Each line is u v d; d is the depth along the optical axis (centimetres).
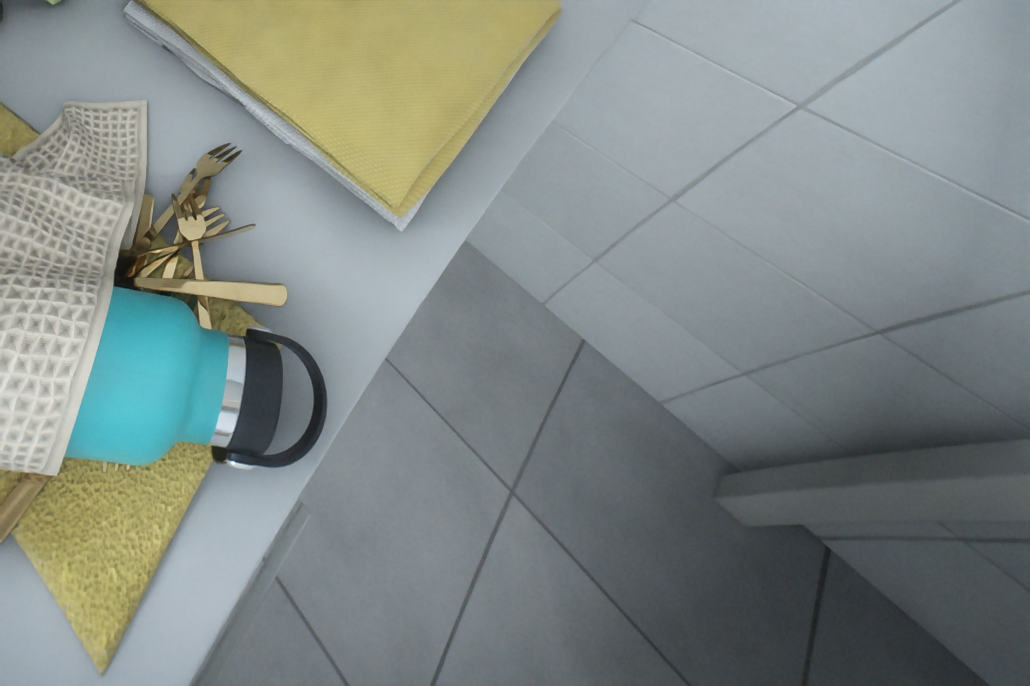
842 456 101.4
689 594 110.1
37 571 36.7
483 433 118.9
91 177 46.1
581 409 122.3
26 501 37.6
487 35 53.8
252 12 54.5
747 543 114.3
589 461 118.0
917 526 100.0
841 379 93.3
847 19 66.8
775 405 104.2
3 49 56.6
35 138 51.2
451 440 118.0
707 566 112.1
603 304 118.3
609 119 92.5
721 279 96.4
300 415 40.8
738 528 115.2
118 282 43.2
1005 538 92.2
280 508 38.3
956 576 100.9
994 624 101.6
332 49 52.4
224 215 47.3
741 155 82.5
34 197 40.7
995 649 104.2
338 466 114.8
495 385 123.3
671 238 98.1
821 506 99.6
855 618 111.1
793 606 110.9
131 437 34.0
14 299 34.4
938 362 82.9
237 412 36.0
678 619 108.4
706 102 81.2
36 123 52.2
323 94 49.9
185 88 54.7
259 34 53.2
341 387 41.7
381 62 51.5
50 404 32.9
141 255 43.8
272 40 52.9
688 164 88.3
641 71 84.5
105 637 35.3
